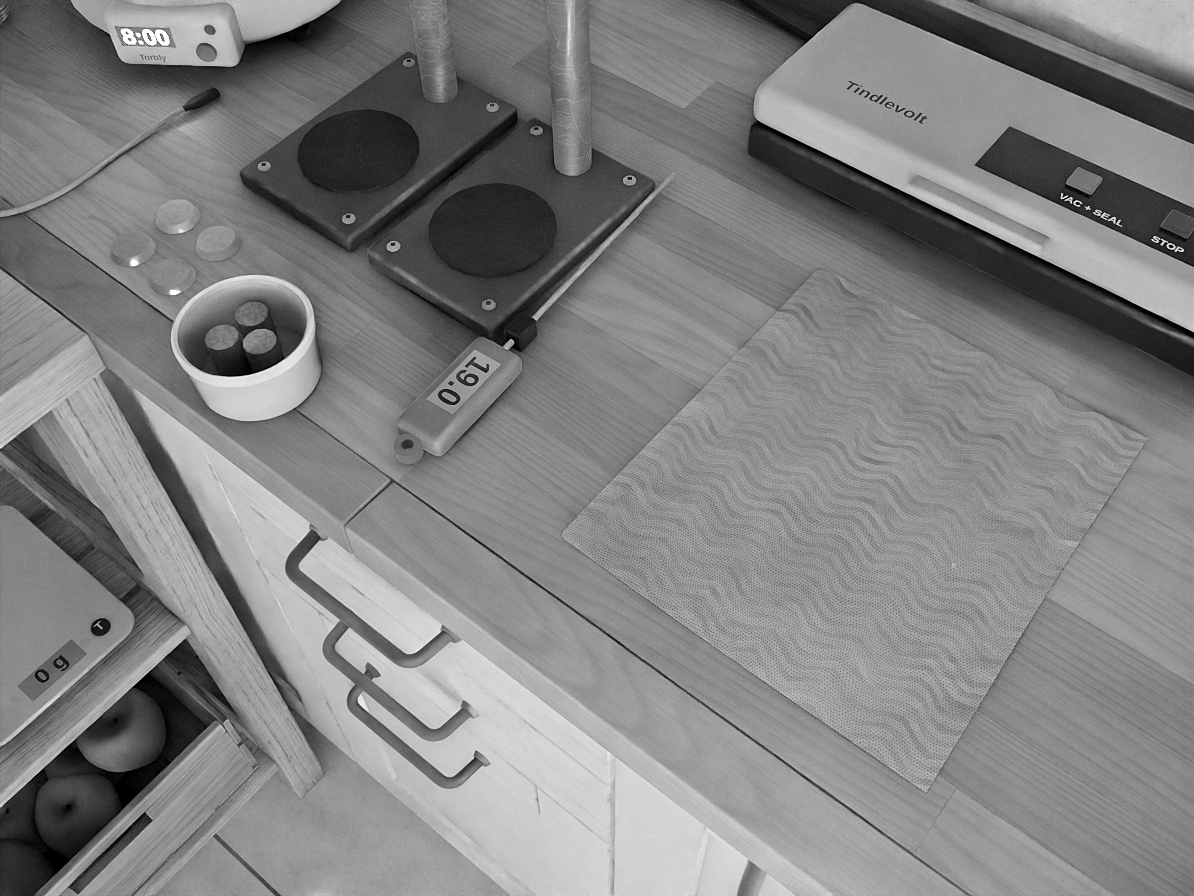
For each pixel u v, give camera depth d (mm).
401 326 809
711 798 618
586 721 659
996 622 672
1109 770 623
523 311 809
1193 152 792
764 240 851
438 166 879
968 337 796
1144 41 866
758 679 656
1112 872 593
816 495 724
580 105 820
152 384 788
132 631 1123
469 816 1239
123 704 1320
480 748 964
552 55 791
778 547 703
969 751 630
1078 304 782
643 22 1002
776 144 864
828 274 830
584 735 750
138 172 903
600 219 843
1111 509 716
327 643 924
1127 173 781
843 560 697
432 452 739
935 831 606
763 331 800
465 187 865
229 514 992
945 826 607
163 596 1108
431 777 969
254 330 751
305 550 824
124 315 819
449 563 701
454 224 837
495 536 712
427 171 875
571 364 788
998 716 641
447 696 919
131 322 815
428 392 754
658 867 848
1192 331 739
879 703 645
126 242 851
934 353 787
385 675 1014
